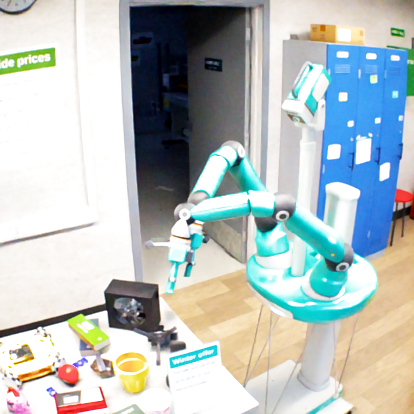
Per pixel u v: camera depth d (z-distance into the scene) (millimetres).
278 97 3167
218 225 3947
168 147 6969
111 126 2624
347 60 2773
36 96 2327
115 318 1477
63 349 1378
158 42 7796
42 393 1179
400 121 3268
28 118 2347
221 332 2888
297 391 2081
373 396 2253
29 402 1100
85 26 2324
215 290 3354
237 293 3312
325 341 1951
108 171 2714
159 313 1517
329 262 1506
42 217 2552
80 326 1411
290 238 3438
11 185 2427
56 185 2572
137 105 7856
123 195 2821
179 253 1349
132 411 1126
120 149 2705
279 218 1347
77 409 1089
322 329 1943
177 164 6216
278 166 3385
